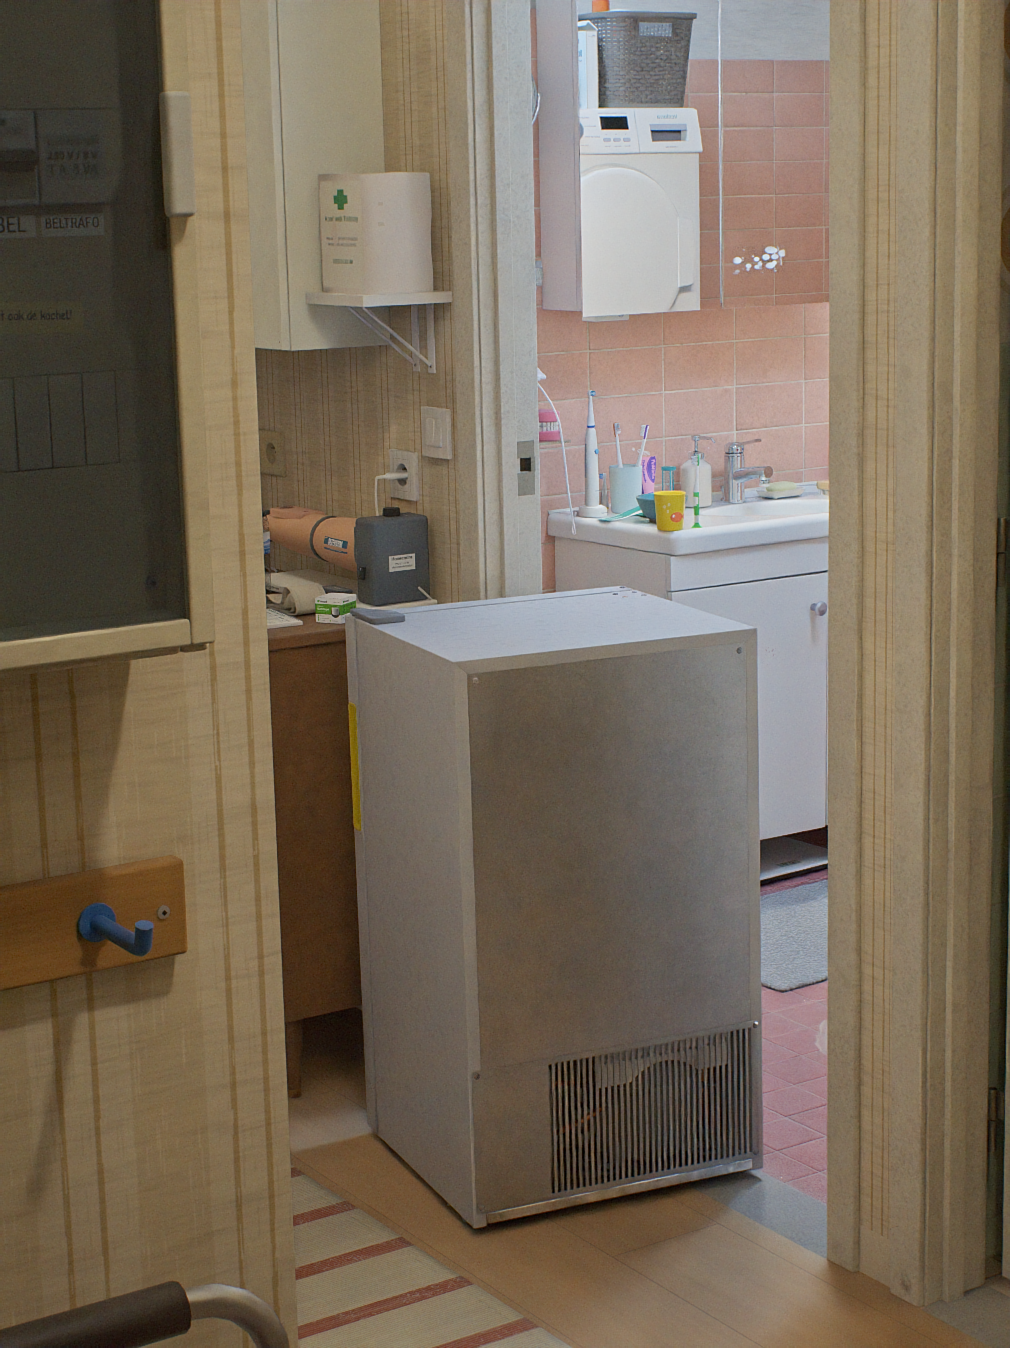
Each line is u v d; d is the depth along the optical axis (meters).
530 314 3.962
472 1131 3.506
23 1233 1.345
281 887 3.986
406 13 3.981
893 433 3.127
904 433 3.092
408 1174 3.775
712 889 3.598
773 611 5.148
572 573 5.281
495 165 3.870
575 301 5.107
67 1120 1.349
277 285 4.025
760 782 5.200
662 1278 3.396
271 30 3.944
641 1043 3.592
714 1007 3.634
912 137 3.012
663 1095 3.622
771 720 5.191
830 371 3.196
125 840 1.343
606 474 5.376
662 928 3.575
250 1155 1.418
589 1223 3.581
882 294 3.111
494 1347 3.196
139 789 1.343
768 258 5.341
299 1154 3.864
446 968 3.524
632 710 3.494
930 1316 3.264
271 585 4.317
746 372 5.548
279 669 3.922
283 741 3.946
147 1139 1.379
